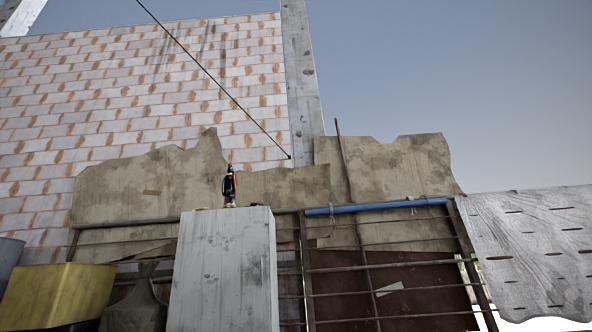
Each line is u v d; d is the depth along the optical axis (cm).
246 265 147.8
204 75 305.8
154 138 267.1
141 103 290.8
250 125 267.8
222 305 139.0
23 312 138.0
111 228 218.1
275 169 236.3
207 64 314.4
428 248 198.2
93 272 167.3
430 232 203.6
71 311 149.4
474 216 199.5
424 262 185.8
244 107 279.5
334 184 227.1
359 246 198.2
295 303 189.9
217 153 246.5
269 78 297.5
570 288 173.0
